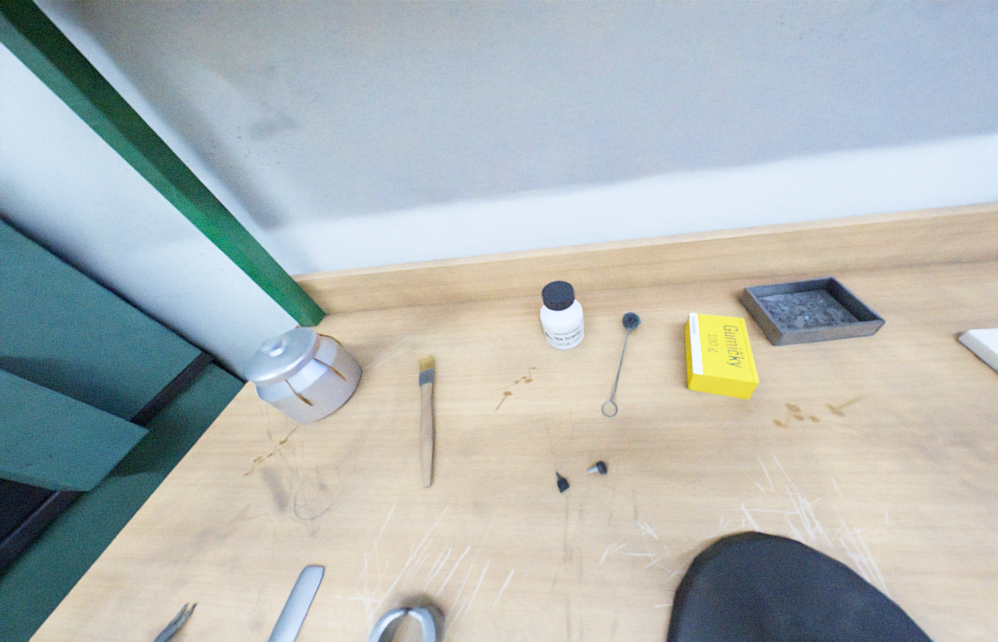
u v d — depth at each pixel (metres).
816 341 0.345
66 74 0.272
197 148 0.365
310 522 0.290
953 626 0.190
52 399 0.391
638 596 0.221
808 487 0.252
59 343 0.452
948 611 0.194
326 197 0.403
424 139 0.347
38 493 0.427
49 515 0.432
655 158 0.350
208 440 0.377
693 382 0.317
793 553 0.214
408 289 0.480
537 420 0.330
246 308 0.569
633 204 0.390
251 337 0.634
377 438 0.344
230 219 0.394
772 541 0.221
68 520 0.458
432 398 0.371
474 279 0.459
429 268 0.448
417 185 0.386
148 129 0.323
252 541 0.286
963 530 0.220
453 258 0.453
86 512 0.475
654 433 0.301
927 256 0.394
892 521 0.229
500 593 0.233
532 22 0.274
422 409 0.354
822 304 0.376
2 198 0.426
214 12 0.278
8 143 0.371
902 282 0.389
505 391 0.362
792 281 0.387
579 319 0.371
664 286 0.451
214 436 0.380
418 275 0.459
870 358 0.323
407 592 0.242
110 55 0.304
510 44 0.285
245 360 0.698
